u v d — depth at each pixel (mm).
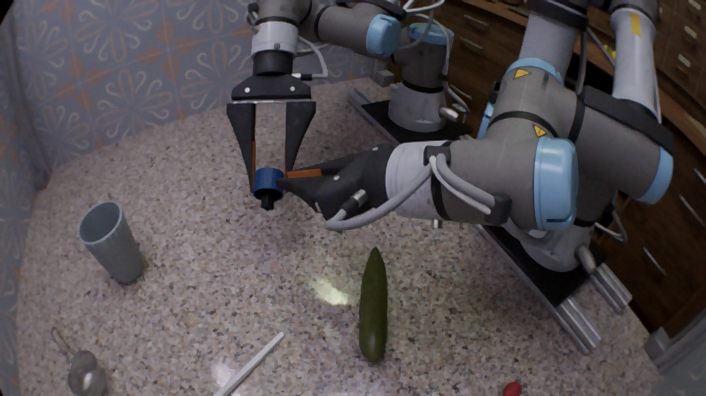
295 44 408
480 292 455
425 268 482
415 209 254
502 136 212
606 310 428
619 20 223
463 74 1742
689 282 800
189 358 353
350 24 422
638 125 199
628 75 214
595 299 445
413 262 488
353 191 284
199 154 639
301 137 422
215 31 641
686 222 802
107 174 581
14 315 297
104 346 334
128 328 363
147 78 623
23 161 453
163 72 637
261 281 447
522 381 357
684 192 792
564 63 310
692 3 523
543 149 185
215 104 767
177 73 659
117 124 645
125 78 588
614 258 1197
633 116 201
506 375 364
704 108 727
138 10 502
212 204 542
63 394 256
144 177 580
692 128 695
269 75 401
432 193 235
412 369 372
